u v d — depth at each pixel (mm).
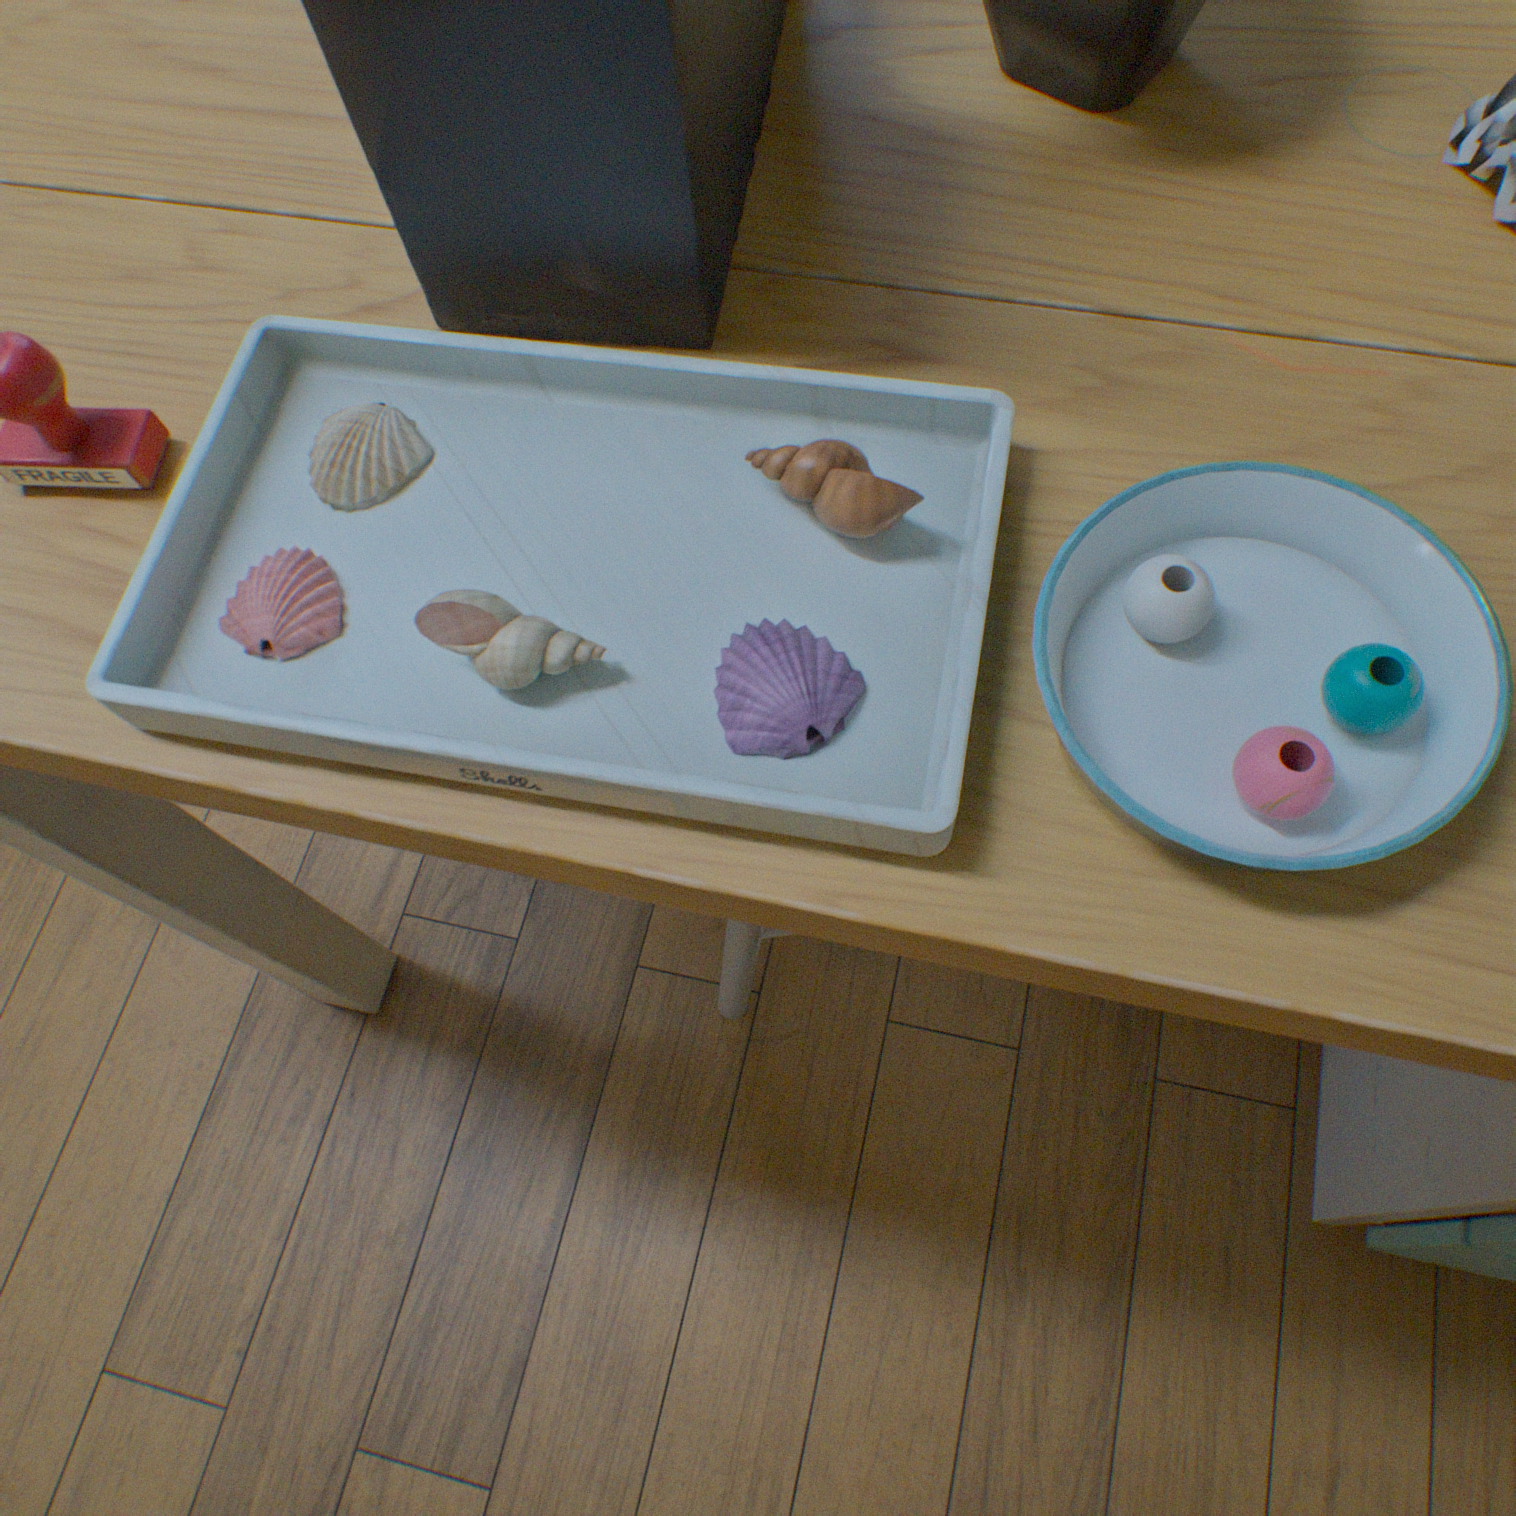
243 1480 970
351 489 403
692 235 382
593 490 403
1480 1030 317
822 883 348
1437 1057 333
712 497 398
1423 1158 808
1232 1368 950
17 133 509
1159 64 459
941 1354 970
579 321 427
